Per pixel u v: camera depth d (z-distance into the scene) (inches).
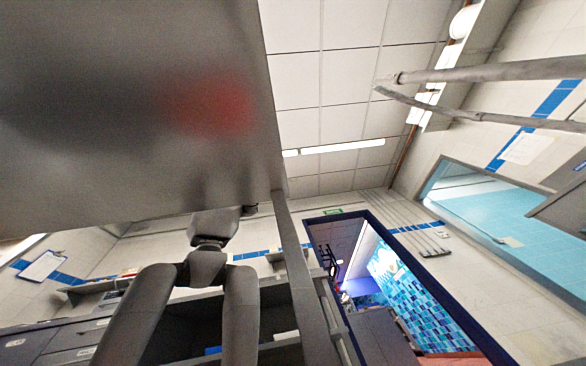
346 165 108.13
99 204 19.50
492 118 22.14
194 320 60.08
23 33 10.13
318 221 104.60
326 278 50.54
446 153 81.33
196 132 15.63
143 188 18.93
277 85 71.58
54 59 11.06
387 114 88.38
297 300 10.70
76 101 12.73
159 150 16.26
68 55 11.03
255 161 18.75
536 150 54.13
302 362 50.83
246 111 15.05
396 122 92.42
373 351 94.71
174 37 11.21
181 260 85.21
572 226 37.37
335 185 119.33
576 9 42.45
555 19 45.53
